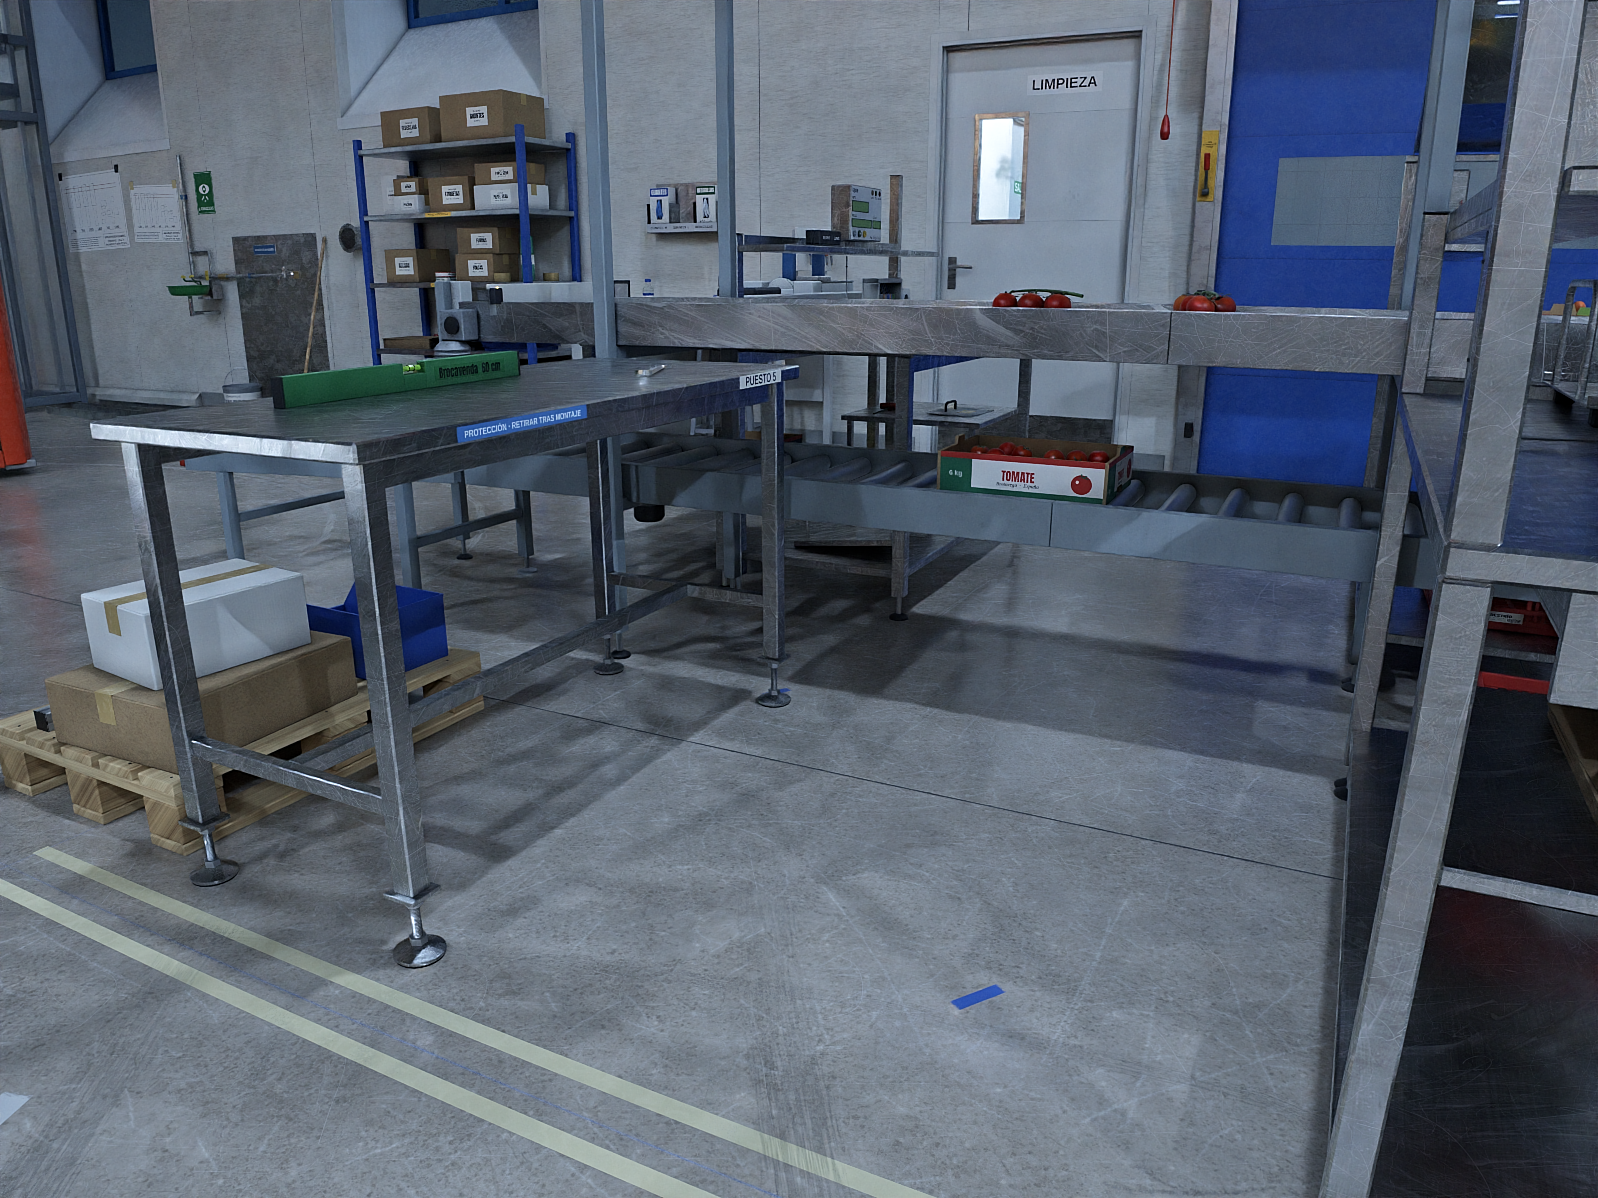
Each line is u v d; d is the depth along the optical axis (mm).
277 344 7951
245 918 1764
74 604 3467
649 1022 1525
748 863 1942
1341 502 2546
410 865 1607
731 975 1630
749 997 1579
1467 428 822
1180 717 2573
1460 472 831
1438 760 891
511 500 5044
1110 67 5043
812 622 3280
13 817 2084
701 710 2623
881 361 5879
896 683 2793
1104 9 4943
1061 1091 1390
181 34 7624
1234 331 2117
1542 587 826
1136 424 5362
